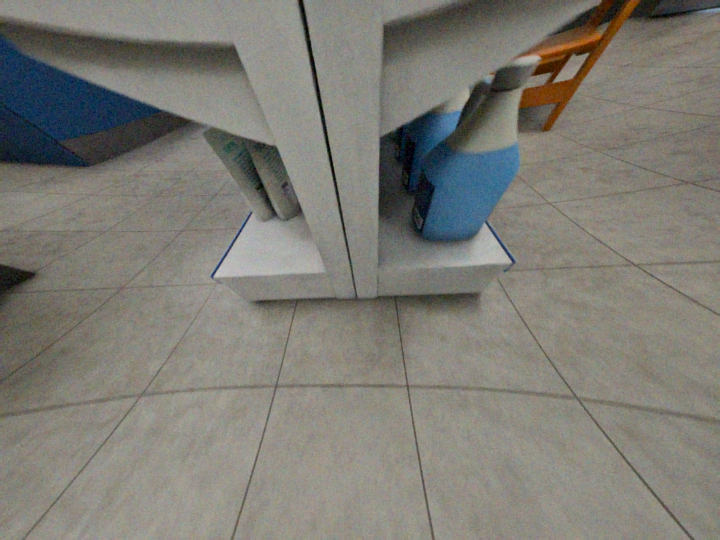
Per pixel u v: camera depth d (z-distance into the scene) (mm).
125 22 164
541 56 912
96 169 1237
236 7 151
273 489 328
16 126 1141
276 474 337
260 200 524
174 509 336
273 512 316
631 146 832
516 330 440
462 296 503
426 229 425
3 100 1098
